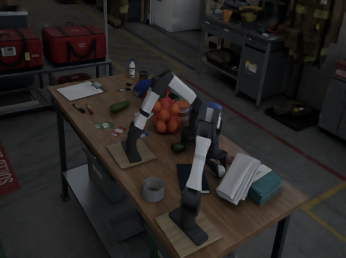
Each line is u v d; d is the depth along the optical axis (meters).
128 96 2.541
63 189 2.859
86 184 2.686
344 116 4.001
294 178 3.446
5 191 2.938
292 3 4.161
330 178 3.507
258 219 1.557
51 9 8.506
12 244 2.491
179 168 1.794
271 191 1.669
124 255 2.149
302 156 3.807
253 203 1.645
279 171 3.523
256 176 1.717
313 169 3.613
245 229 1.497
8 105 3.902
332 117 4.118
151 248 2.081
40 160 3.333
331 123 4.142
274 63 4.681
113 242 2.227
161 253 1.894
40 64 3.922
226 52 5.609
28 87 4.516
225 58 5.286
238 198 1.592
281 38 4.489
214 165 1.728
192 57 6.422
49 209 2.795
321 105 4.810
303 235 2.804
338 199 3.238
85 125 2.127
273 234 2.776
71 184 2.673
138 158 1.834
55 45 3.941
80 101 2.400
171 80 1.745
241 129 4.209
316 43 3.915
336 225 2.945
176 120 2.164
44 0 9.243
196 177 1.410
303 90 4.995
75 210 2.804
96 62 4.323
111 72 4.476
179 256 1.333
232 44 5.992
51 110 4.195
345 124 4.009
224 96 5.022
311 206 3.112
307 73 4.898
